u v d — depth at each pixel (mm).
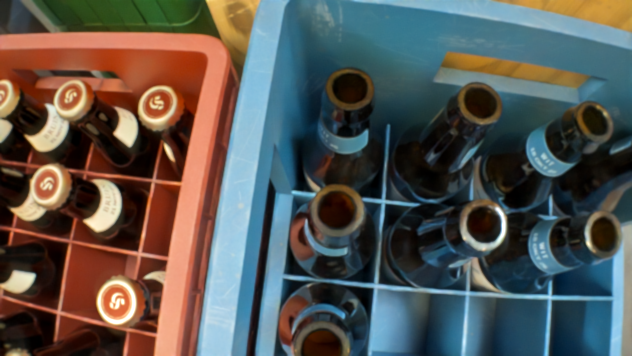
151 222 344
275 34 184
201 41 253
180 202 225
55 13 407
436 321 362
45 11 403
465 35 203
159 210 359
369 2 188
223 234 160
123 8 398
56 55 266
